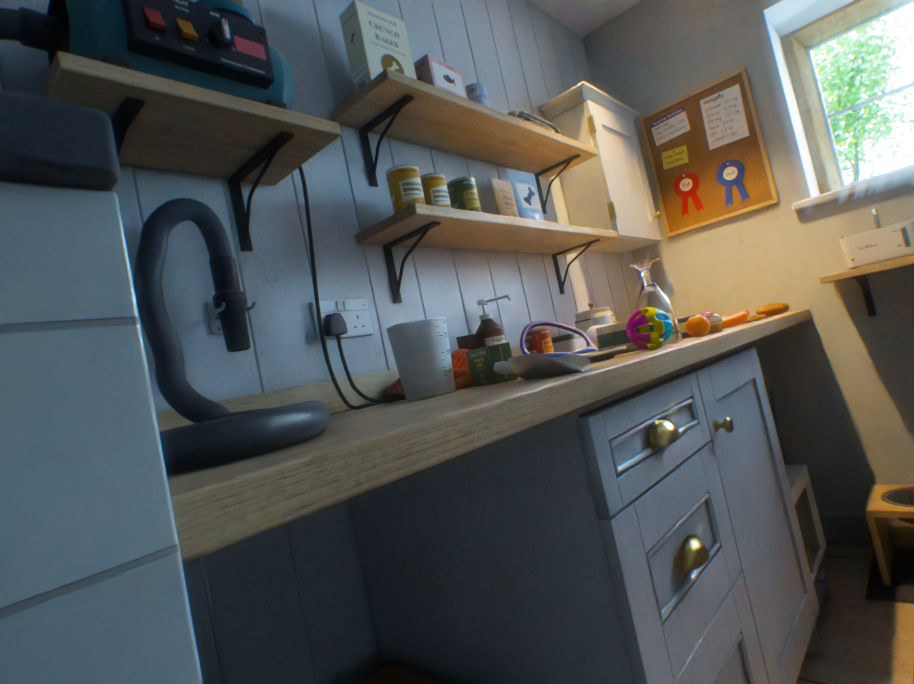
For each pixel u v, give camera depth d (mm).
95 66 666
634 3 2290
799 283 1998
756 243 2079
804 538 1534
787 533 1333
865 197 1845
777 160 2007
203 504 315
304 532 1002
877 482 1899
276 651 923
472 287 1513
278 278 1066
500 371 907
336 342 1138
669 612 776
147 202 910
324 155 1213
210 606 863
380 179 1329
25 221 155
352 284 1200
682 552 845
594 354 948
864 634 1438
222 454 432
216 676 848
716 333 1235
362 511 1054
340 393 1049
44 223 158
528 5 2125
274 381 1017
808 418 2020
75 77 658
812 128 2172
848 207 1879
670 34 2214
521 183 1650
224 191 1021
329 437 494
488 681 871
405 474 431
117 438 161
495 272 1609
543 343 1472
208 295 956
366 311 1203
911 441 1826
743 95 2051
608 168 1941
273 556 951
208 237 906
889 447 1867
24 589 140
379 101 1194
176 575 166
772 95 1997
